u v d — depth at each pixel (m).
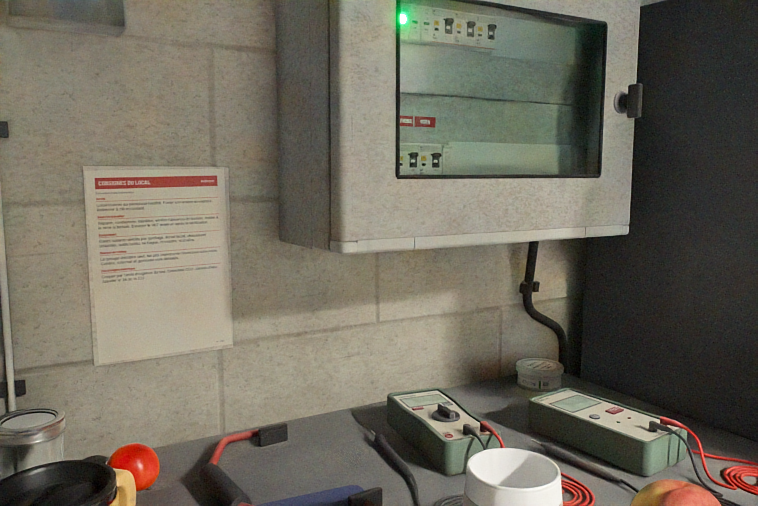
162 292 0.843
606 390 1.070
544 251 1.179
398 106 0.765
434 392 0.940
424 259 1.048
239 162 0.878
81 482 0.506
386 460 0.810
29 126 0.749
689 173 0.975
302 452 0.833
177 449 0.841
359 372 1.009
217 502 0.707
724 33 0.915
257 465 0.796
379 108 0.756
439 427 0.812
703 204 0.958
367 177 0.758
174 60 0.821
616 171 0.969
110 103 0.789
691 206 0.975
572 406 0.879
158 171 0.824
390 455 0.806
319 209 0.795
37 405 0.785
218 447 0.804
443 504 0.699
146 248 0.827
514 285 1.151
